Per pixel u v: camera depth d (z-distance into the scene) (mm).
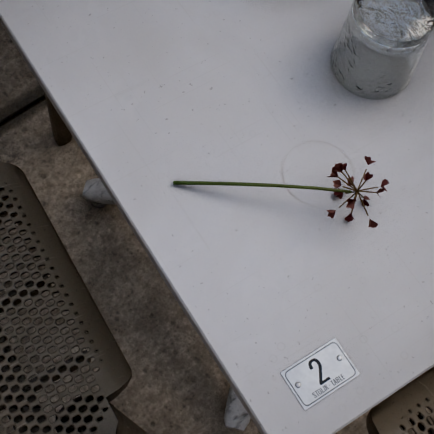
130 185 700
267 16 784
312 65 765
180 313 1422
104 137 717
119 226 1480
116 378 926
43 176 1509
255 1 791
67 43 755
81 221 1478
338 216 703
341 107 749
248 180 711
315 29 782
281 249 687
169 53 759
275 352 650
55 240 999
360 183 679
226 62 759
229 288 669
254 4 789
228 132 729
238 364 644
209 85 748
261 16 784
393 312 671
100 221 1481
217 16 780
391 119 747
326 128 738
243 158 719
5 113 1557
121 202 693
